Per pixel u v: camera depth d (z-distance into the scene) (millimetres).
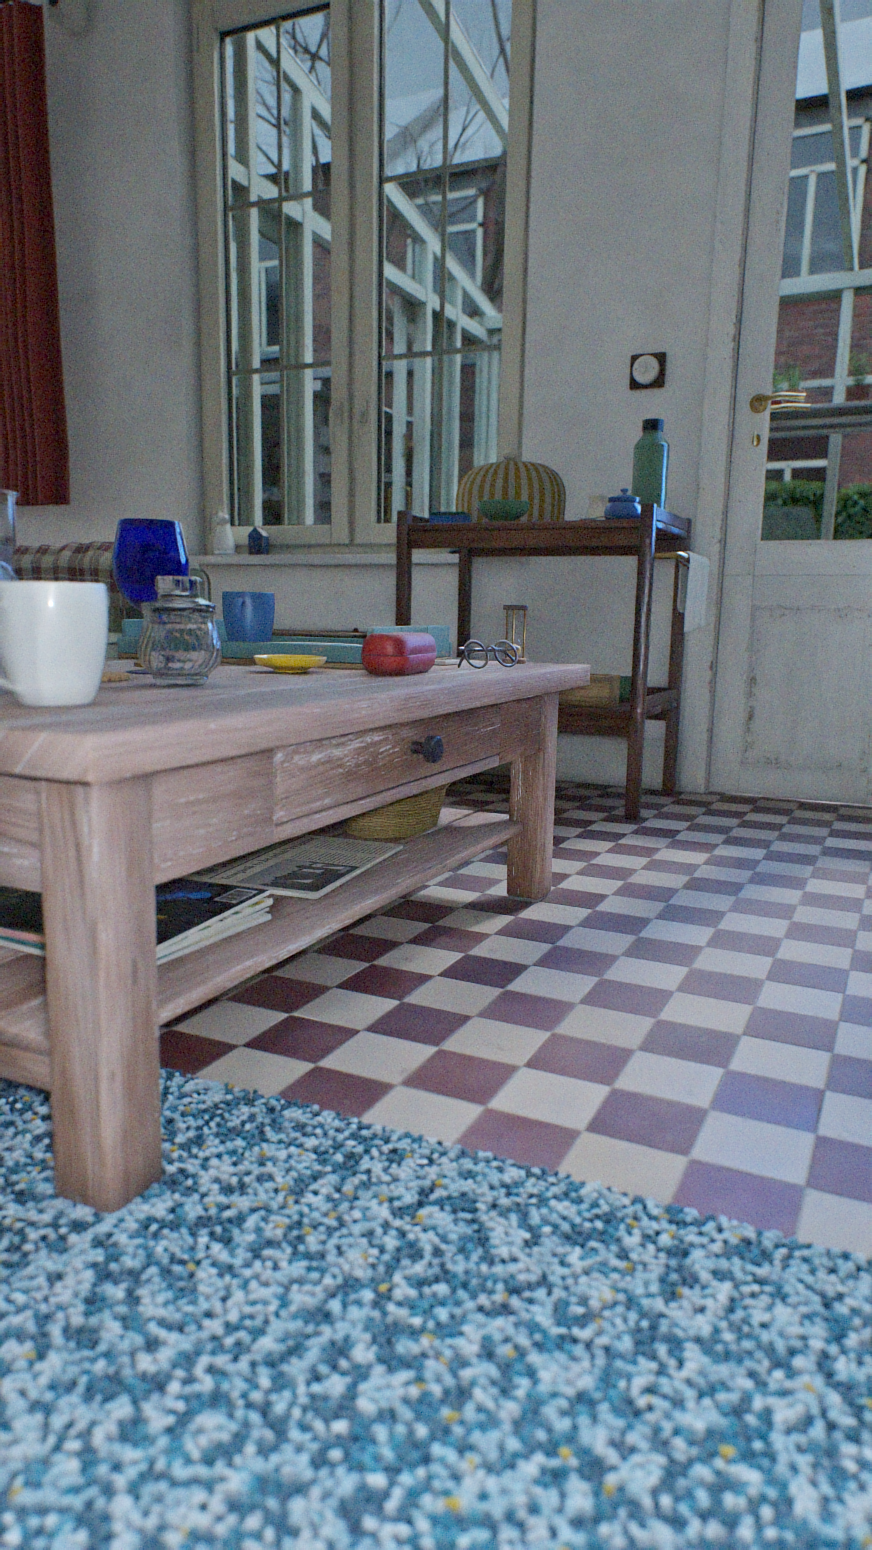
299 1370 643
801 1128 969
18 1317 684
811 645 2591
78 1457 577
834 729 2597
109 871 758
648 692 2731
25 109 3173
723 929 1574
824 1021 1224
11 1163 872
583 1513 545
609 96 2610
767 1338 678
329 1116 959
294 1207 808
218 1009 1223
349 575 3142
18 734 703
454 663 1618
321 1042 1135
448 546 2497
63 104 3348
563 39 2639
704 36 2496
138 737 716
